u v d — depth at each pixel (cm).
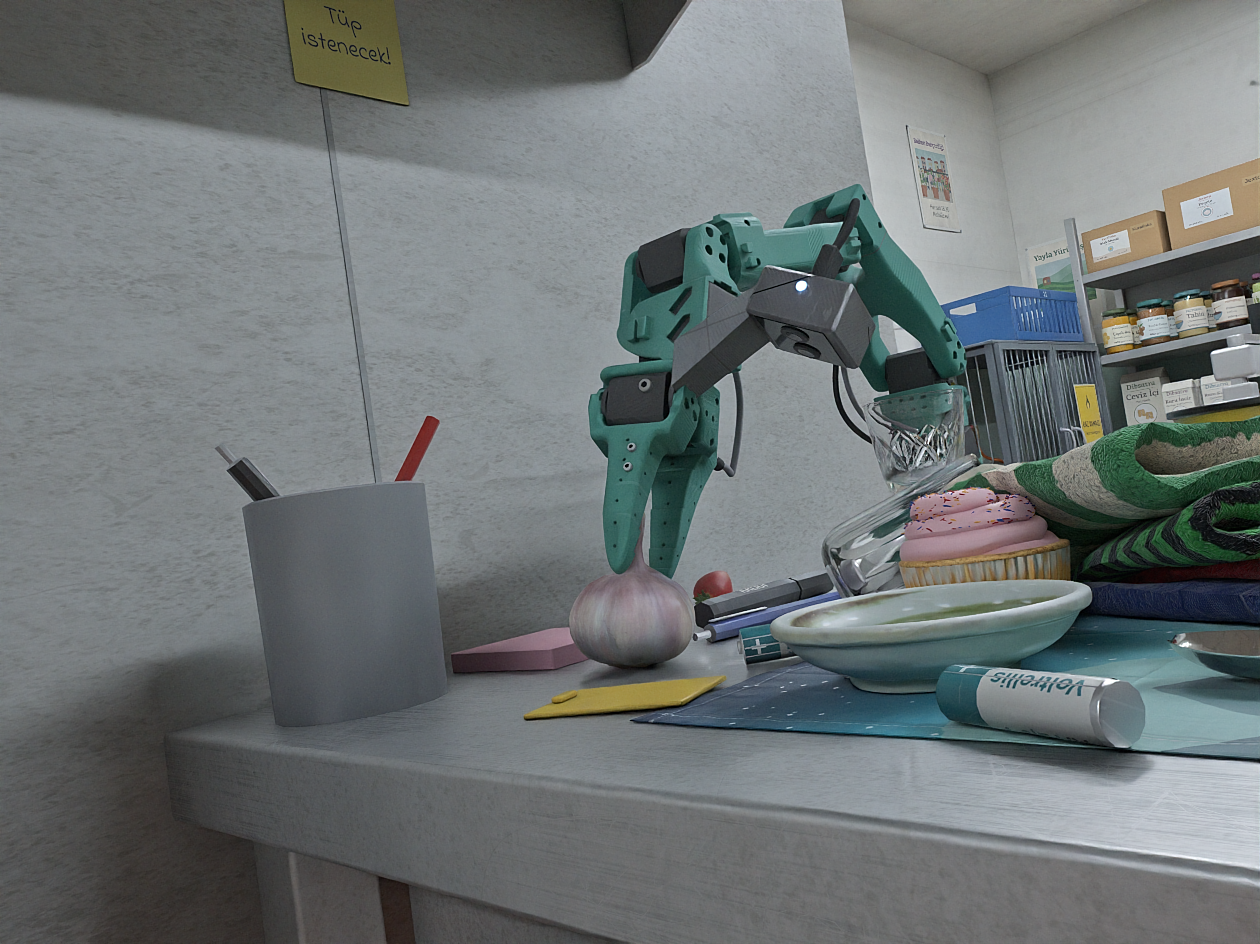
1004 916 17.7
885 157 421.8
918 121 445.2
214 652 51.4
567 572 67.6
